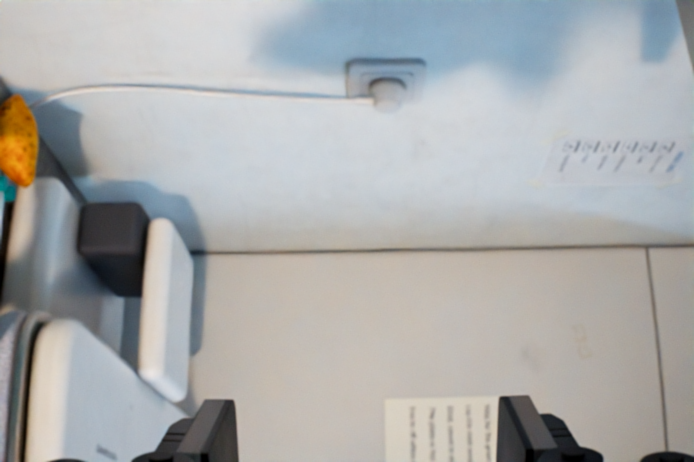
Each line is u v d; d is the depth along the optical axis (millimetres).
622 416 1315
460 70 936
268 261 1443
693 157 1121
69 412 715
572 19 841
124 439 882
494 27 859
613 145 1091
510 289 1407
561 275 1412
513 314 1390
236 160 1142
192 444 169
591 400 1328
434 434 1319
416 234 1385
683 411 1311
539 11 831
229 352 1385
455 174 1180
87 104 1000
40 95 977
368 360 1371
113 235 993
